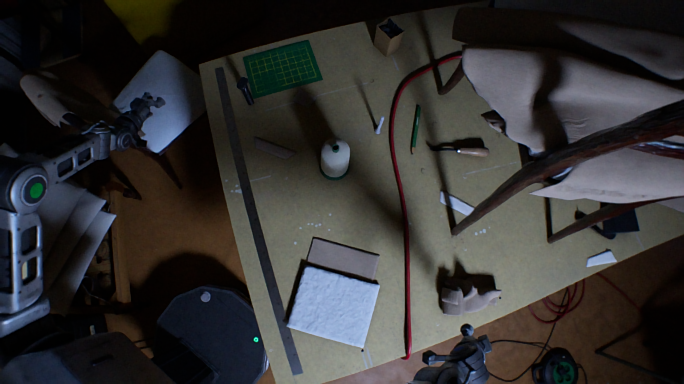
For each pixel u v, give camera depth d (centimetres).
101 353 63.4
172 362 113.2
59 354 54.7
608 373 154.1
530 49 45.3
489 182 95.4
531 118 50.0
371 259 89.4
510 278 88.5
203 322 136.4
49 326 61.0
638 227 87.8
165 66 141.1
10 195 46.5
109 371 60.5
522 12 49.8
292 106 100.5
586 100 47.0
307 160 96.3
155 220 172.6
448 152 97.5
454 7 111.8
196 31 179.2
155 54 143.4
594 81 42.7
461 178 95.6
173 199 175.6
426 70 103.2
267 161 96.1
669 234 91.9
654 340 158.3
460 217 92.7
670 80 42.9
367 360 83.2
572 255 90.1
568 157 43.2
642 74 43.9
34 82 92.9
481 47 47.9
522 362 156.1
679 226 92.6
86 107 109.5
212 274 166.3
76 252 119.0
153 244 169.4
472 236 91.4
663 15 53.2
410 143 98.0
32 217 52.5
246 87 90.5
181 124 136.4
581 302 163.5
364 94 101.8
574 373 147.7
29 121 187.2
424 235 91.4
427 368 52.9
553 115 48.2
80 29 192.0
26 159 52.5
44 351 53.7
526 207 93.6
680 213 93.7
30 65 184.9
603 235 91.2
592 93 44.2
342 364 82.9
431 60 105.5
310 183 94.7
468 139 98.6
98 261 166.5
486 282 88.1
